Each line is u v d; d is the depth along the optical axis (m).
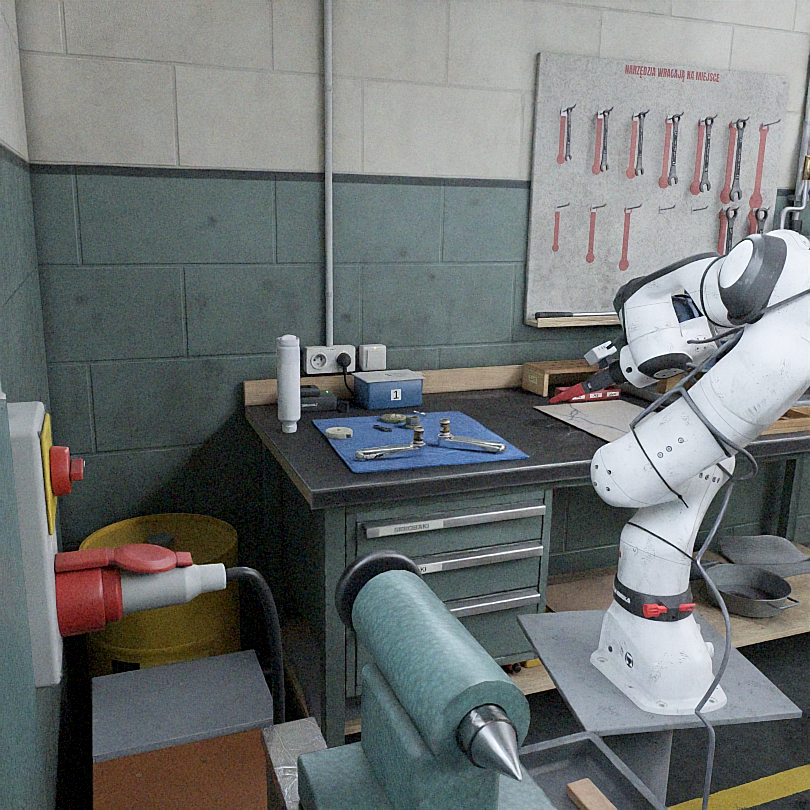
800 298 1.019
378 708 0.604
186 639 1.908
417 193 2.322
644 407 2.323
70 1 1.907
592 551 2.851
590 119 2.450
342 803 0.601
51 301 2.037
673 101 2.541
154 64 2.001
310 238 2.239
